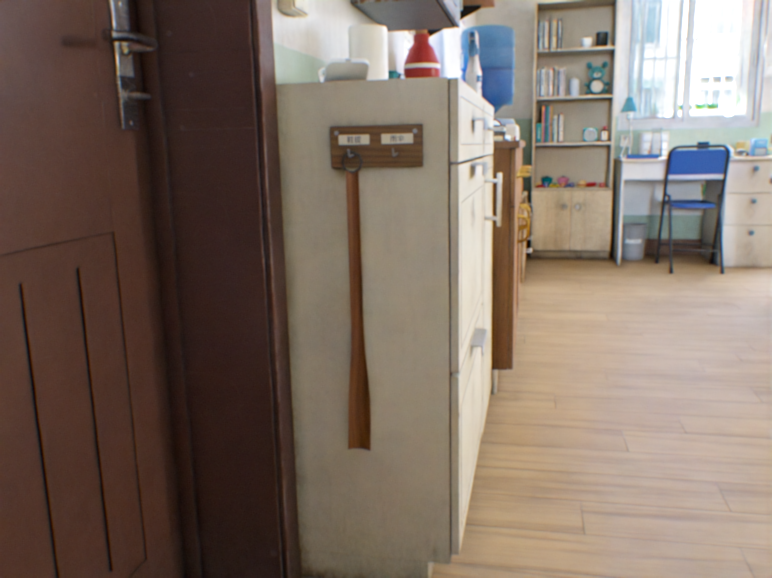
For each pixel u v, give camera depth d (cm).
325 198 125.4
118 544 112.7
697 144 467.9
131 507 116.2
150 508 121.5
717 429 209.7
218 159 117.6
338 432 134.0
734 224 468.5
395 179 122.2
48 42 93.9
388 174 122.3
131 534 116.4
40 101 92.6
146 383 119.5
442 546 134.5
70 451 100.5
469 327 146.4
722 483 176.7
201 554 134.1
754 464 186.6
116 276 110.8
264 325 122.0
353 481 135.5
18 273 89.6
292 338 132.0
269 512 129.3
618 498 170.4
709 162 452.2
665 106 513.9
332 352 131.0
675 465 187.0
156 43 107.9
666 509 164.9
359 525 137.1
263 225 119.5
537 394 242.2
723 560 144.4
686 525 157.9
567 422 217.4
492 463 190.6
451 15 191.2
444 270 123.7
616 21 482.7
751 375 256.7
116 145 109.6
